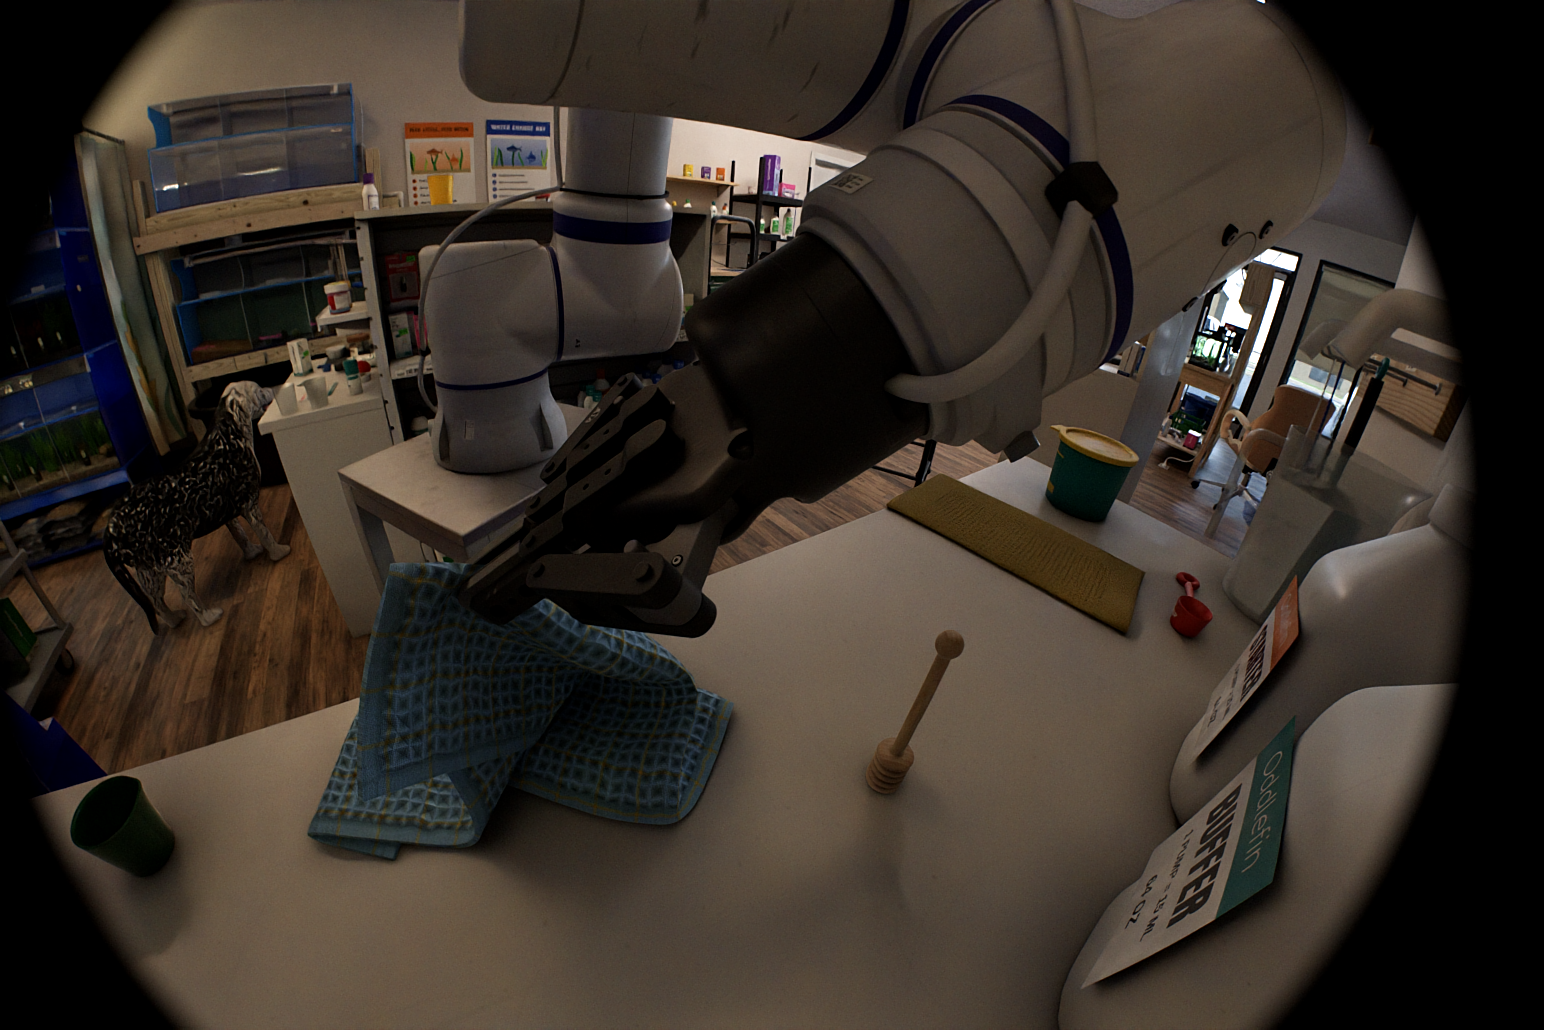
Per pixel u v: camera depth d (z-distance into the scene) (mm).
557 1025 138
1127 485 2159
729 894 192
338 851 179
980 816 225
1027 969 156
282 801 192
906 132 119
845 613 365
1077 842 206
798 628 349
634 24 106
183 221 1616
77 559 1452
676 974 161
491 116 2632
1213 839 120
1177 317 1540
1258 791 111
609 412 197
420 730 164
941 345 112
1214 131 83
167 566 1139
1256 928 74
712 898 190
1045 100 96
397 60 2132
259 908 145
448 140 2559
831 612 365
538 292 557
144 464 1886
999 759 255
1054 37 103
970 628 355
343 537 1262
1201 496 2912
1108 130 90
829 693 299
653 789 220
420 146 2481
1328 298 3257
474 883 182
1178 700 285
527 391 616
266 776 201
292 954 134
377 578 689
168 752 900
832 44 127
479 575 172
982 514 502
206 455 1321
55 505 1522
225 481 1373
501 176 2867
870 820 226
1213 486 3122
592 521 155
